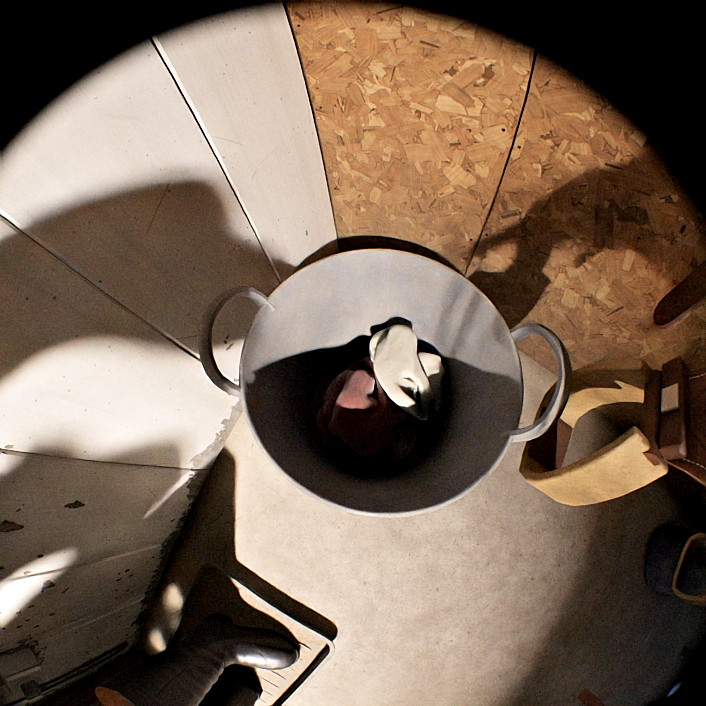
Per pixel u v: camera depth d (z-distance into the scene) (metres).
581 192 0.121
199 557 0.524
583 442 0.431
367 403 0.361
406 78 0.099
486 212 0.249
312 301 0.357
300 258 0.422
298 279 0.309
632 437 0.094
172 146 0.118
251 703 0.375
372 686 0.414
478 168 0.189
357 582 0.468
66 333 0.152
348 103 0.162
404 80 0.103
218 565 0.502
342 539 0.487
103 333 0.193
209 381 0.399
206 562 0.519
